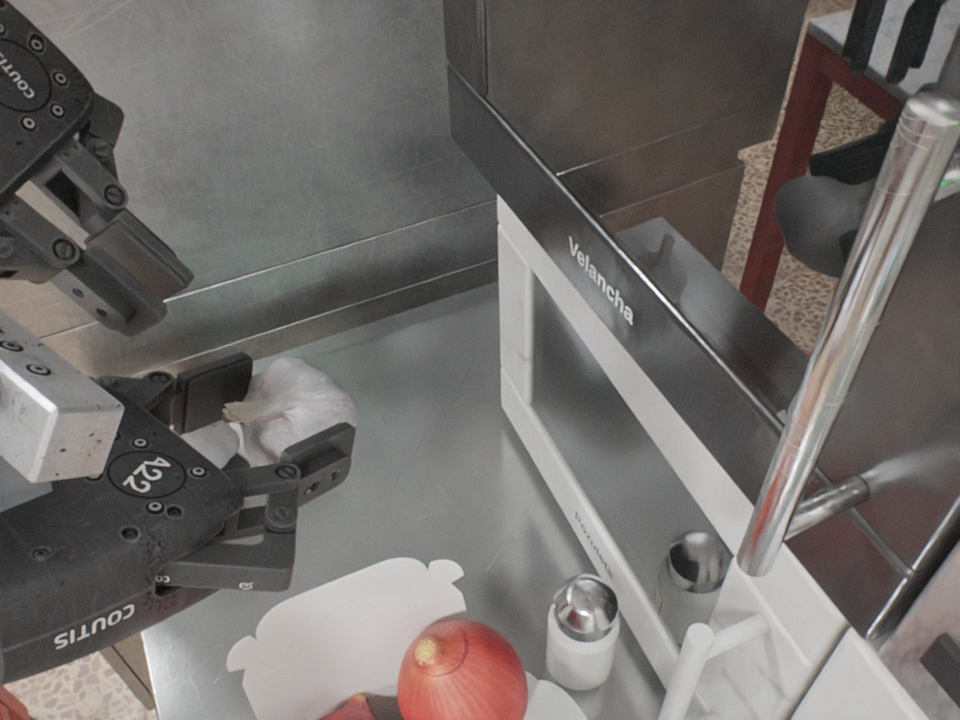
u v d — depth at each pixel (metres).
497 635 0.477
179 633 0.642
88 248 0.348
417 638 0.472
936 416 0.251
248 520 0.363
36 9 0.578
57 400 0.252
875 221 0.186
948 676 0.281
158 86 0.646
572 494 0.638
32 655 0.285
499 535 0.686
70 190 0.373
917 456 0.264
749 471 0.358
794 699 0.421
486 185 0.840
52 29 0.590
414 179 0.800
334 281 0.846
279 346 0.875
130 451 0.334
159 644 0.637
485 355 0.811
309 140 0.728
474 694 0.447
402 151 0.774
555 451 0.653
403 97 0.736
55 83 0.346
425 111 0.755
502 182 0.496
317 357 0.818
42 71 0.342
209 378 0.405
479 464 0.731
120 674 1.174
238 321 0.831
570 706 0.524
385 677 0.508
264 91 0.682
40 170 0.358
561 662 0.579
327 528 0.696
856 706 0.363
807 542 0.337
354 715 0.475
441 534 0.689
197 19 0.624
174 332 0.809
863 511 0.298
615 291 0.413
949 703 0.292
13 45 0.335
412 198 0.814
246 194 0.739
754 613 0.424
